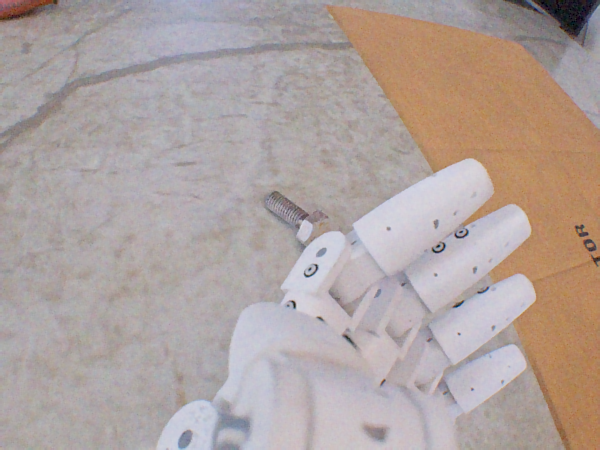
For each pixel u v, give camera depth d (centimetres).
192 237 17.5
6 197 16.2
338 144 23.6
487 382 9.6
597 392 16.2
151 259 16.3
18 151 17.9
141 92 22.7
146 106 22.0
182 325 14.9
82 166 18.4
